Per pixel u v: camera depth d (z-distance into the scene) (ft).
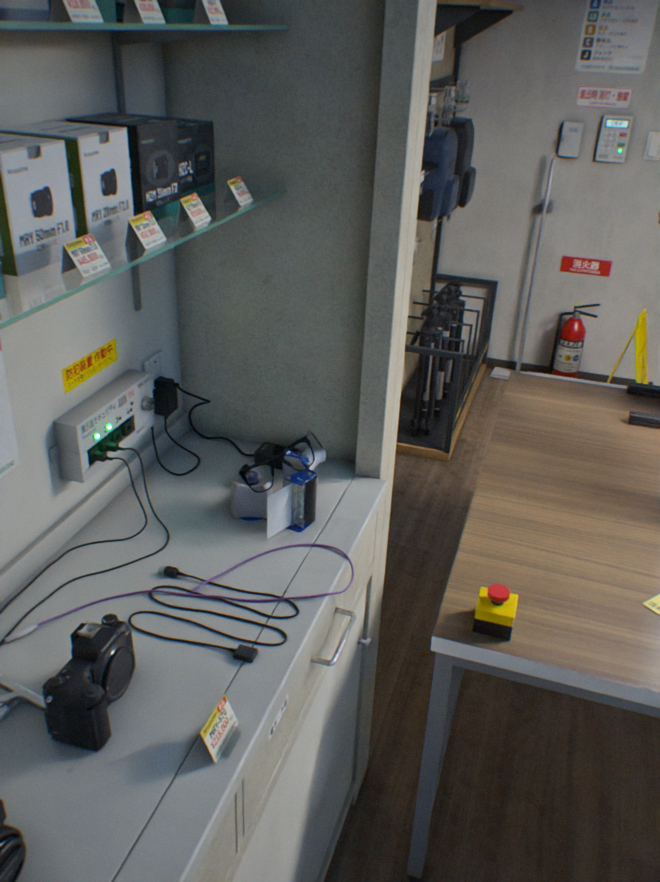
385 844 5.996
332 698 4.821
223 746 3.013
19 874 2.499
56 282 3.733
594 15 11.509
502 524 5.714
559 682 4.510
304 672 3.865
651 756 6.820
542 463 6.535
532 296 13.542
